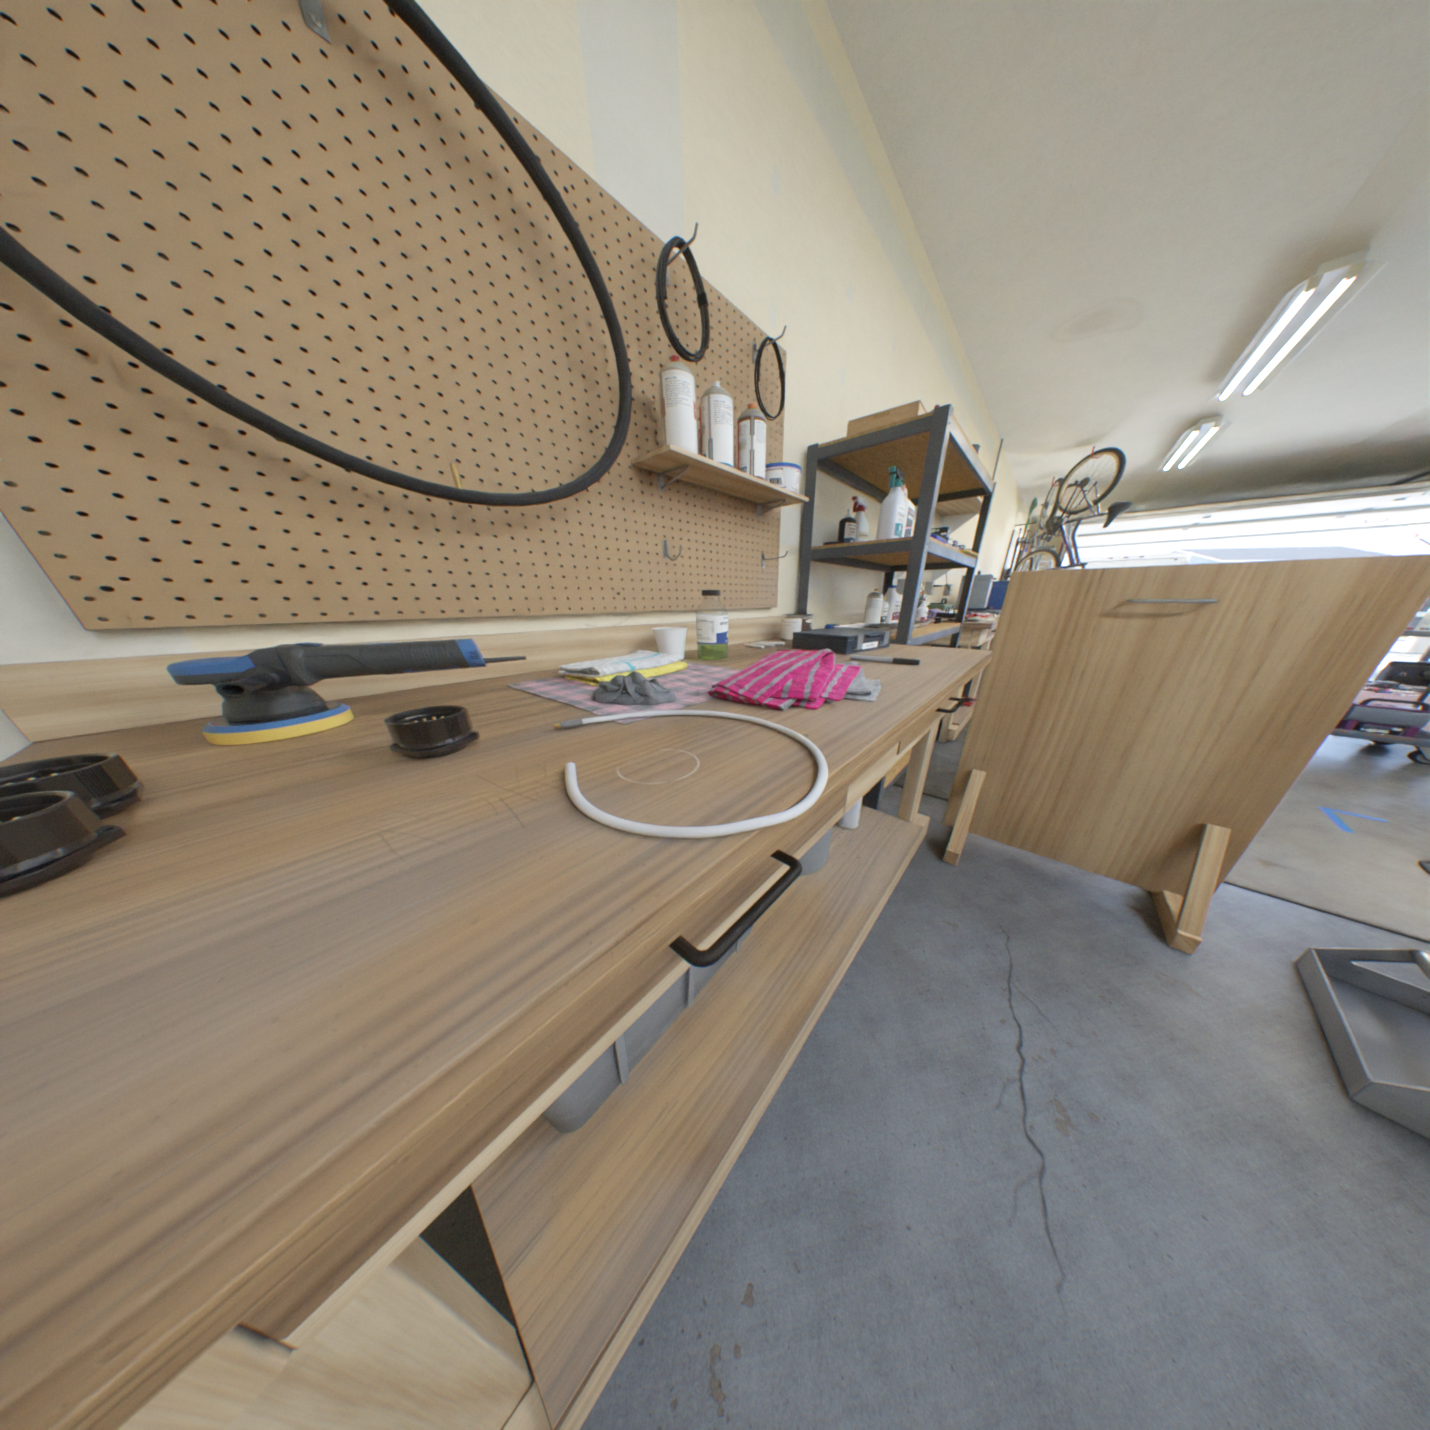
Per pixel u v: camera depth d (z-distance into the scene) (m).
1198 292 1.627
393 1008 0.123
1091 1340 0.412
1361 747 2.019
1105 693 0.931
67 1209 0.082
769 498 0.989
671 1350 0.408
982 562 3.932
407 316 0.469
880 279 1.254
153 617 0.403
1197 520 4.586
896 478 1.109
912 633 1.274
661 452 0.679
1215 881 0.853
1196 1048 0.678
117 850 0.203
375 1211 0.140
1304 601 0.712
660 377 0.673
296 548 0.464
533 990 0.128
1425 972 0.681
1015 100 0.995
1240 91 0.980
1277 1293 0.439
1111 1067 0.652
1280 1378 0.392
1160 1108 0.599
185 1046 0.113
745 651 0.970
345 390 0.447
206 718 0.435
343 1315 0.181
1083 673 0.945
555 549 0.672
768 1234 0.483
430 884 0.176
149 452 0.366
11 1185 0.086
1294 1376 0.393
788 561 1.268
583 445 0.663
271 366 0.405
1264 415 2.736
